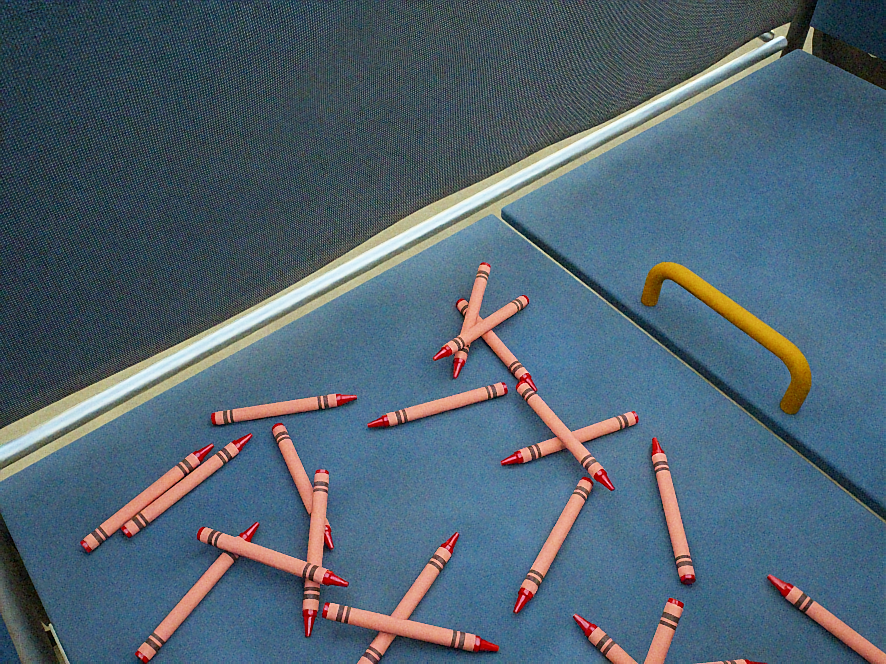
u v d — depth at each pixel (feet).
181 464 1.556
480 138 1.906
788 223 2.035
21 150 1.223
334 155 1.654
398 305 1.866
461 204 2.099
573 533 1.476
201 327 1.714
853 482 1.540
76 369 1.566
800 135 2.286
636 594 1.397
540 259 1.960
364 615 1.320
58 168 1.282
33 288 1.394
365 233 1.869
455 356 1.730
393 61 1.602
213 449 1.611
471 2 1.631
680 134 2.295
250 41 1.358
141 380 1.734
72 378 1.573
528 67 1.867
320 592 1.409
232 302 1.726
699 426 1.628
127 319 1.573
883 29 2.412
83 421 1.684
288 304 1.881
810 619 1.360
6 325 1.406
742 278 1.906
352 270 1.953
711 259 1.951
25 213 1.295
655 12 2.057
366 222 1.844
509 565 1.437
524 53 1.833
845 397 1.669
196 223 1.536
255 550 1.404
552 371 1.729
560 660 1.324
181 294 1.621
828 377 1.705
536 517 1.500
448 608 1.386
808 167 2.187
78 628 1.370
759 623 1.357
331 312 1.855
